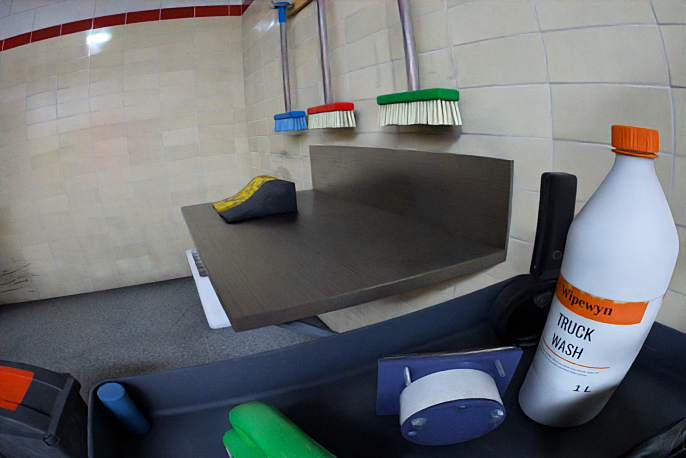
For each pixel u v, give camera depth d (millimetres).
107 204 1979
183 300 1971
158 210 2133
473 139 674
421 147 825
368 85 947
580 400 185
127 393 220
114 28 1625
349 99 1056
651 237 144
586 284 176
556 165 517
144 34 1730
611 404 207
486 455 192
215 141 2158
